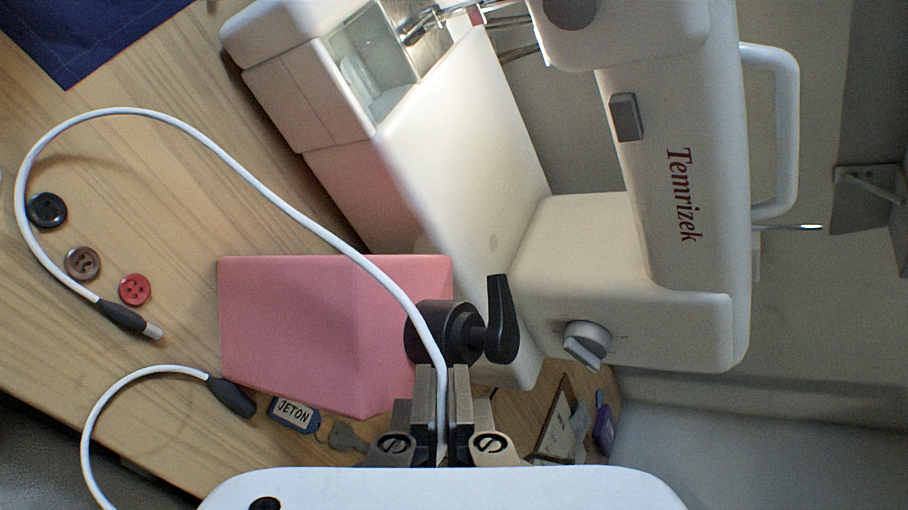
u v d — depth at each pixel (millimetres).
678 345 377
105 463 448
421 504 86
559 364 747
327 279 225
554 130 620
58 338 208
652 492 89
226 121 285
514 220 427
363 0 267
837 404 802
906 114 414
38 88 197
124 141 233
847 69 409
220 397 277
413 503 86
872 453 787
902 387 699
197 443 272
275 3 230
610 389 994
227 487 88
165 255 256
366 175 311
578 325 400
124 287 234
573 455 805
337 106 272
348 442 377
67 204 211
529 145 450
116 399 232
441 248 344
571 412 792
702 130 237
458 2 347
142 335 245
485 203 385
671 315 353
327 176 328
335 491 89
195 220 271
